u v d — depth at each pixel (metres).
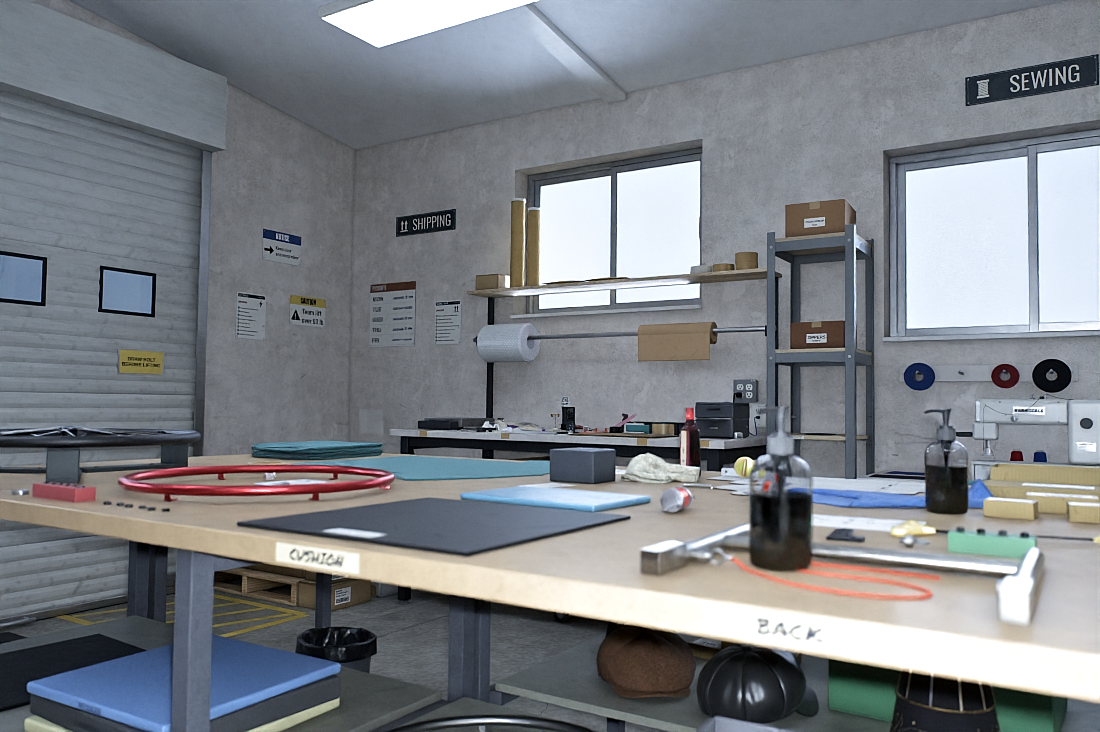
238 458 2.654
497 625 3.999
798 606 0.770
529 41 4.273
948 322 3.965
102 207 4.330
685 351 4.261
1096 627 0.708
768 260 3.838
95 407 4.265
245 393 5.083
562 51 4.267
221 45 4.559
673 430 4.032
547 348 4.945
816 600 0.795
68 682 1.589
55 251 4.122
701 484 1.882
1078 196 3.680
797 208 3.834
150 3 4.197
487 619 1.892
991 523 1.351
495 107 5.042
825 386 4.081
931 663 0.689
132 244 4.468
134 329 4.450
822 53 4.157
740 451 3.748
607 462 1.994
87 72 4.101
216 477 1.988
